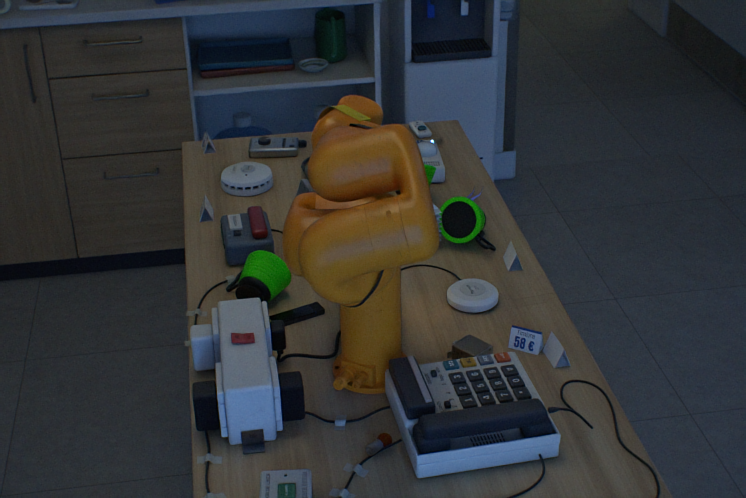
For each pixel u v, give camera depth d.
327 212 1.589
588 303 3.588
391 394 1.732
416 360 1.752
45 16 3.293
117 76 3.443
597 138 4.674
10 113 3.446
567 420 1.727
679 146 4.590
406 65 3.705
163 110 3.518
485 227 2.261
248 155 2.577
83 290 3.719
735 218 4.054
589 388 1.796
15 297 3.689
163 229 3.715
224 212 2.339
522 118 4.868
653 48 5.582
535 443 1.626
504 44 4.107
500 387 1.711
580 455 1.656
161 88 3.483
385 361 1.788
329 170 1.443
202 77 3.617
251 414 1.667
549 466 1.637
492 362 1.770
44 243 3.673
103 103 3.477
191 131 3.566
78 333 3.499
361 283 1.455
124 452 3.004
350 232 1.378
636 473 1.620
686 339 3.405
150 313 3.590
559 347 1.842
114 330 3.510
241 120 3.795
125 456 2.990
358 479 1.621
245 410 1.662
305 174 2.444
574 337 1.920
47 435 3.072
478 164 2.512
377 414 1.749
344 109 1.740
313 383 1.822
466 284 2.025
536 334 1.874
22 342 3.463
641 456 1.652
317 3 3.399
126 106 3.493
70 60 3.397
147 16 3.339
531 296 2.035
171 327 3.518
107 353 3.403
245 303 1.844
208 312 2.011
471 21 3.786
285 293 2.061
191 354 1.899
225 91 3.551
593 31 5.817
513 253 2.110
